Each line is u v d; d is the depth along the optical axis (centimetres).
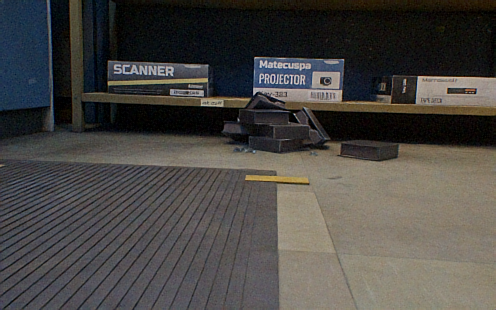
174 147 135.4
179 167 102.4
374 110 157.5
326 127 200.0
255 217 65.8
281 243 56.4
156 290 41.9
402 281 46.9
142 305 39.4
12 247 52.0
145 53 201.2
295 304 41.0
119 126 190.5
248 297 41.4
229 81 200.4
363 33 194.5
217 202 72.9
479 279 48.3
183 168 101.4
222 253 51.5
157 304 39.6
